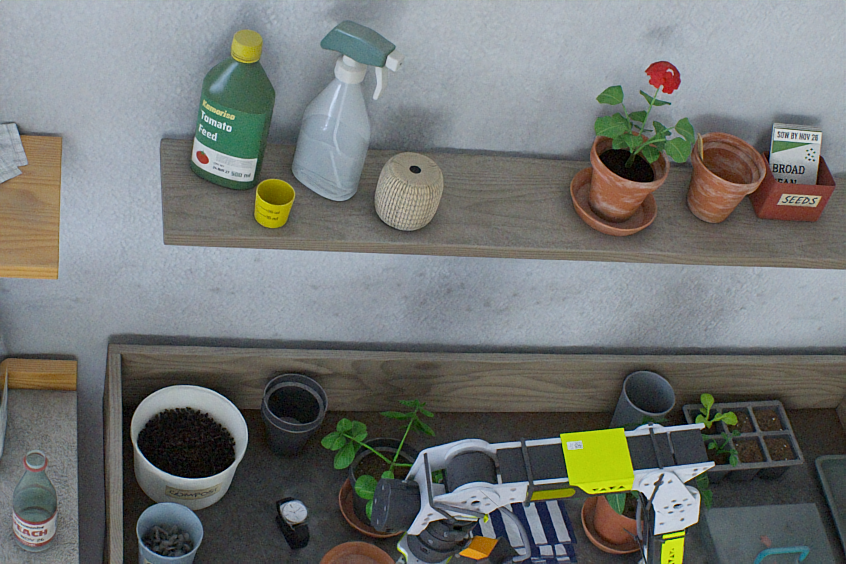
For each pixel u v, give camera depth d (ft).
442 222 5.625
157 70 5.484
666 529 5.390
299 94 5.661
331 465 6.759
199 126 5.399
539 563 6.550
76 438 6.441
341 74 5.234
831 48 5.787
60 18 5.242
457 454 5.208
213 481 6.271
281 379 6.687
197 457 6.447
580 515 6.794
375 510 5.314
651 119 5.970
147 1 5.233
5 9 5.182
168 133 5.728
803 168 5.994
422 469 5.259
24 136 5.594
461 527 5.253
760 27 5.663
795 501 7.069
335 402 6.942
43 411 6.511
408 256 6.421
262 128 5.327
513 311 6.786
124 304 6.448
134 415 6.368
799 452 7.070
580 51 5.656
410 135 5.881
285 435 6.550
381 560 6.389
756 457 7.033
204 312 6.551
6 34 5.264
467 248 5.565
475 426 7.080
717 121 6.025
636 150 5.606
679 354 7.217
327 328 6.727
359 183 5.697
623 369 7.036
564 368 6.966
